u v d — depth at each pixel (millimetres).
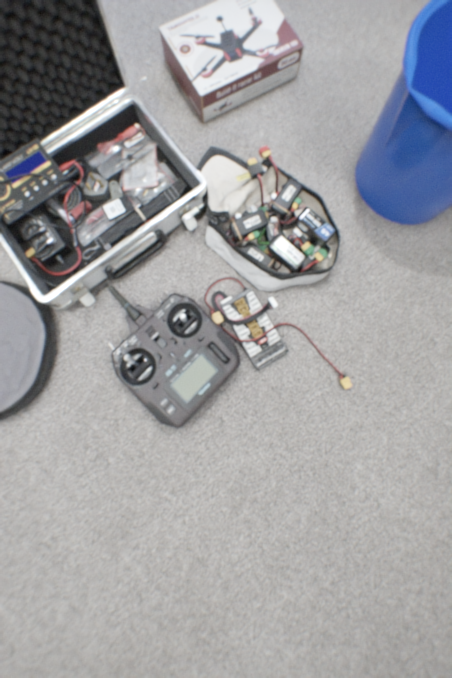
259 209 646
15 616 565
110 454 617
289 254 633
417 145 527
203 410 633
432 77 629
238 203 669
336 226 647
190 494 604
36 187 633
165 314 617
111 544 587
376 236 705
